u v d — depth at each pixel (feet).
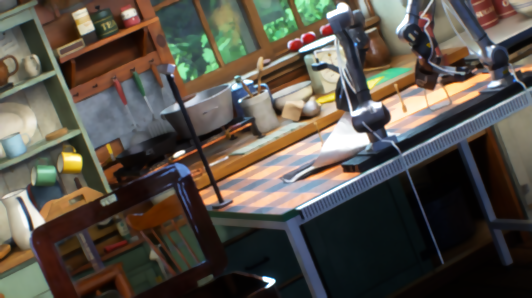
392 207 20.767
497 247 20.874
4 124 20.438
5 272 19.397
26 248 19.663
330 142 17.464
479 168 22.065
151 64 21.295
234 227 19.728
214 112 20.237
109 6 21.227
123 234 15.786
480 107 17.202
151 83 21.427
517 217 21.760
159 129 21.465
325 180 16.874
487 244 21.658
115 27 20.796
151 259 15.866
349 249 20.469
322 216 20.304
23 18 19.947
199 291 15.940
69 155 20.237
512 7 23.192
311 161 18.127
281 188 17.382
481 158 21.912
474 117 17.054
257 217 16.670
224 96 20.313
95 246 15.683
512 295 19.841
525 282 20.137
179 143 20.698
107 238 15.729
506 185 21.658
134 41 21.364
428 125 17.070
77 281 15.599
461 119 17.093
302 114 20.556
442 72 17.491
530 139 21.761
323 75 21.942
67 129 20.400
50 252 15.514
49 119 20.734
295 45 22.468
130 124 21.280
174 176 15.990
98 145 21.073
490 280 20.774
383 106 16.731
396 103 19.689
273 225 16.480
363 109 16.753
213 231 16.090
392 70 21.581
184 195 16.012
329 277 20.309
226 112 20.378
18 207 19.602
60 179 20.786
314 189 16.650
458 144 20.627
